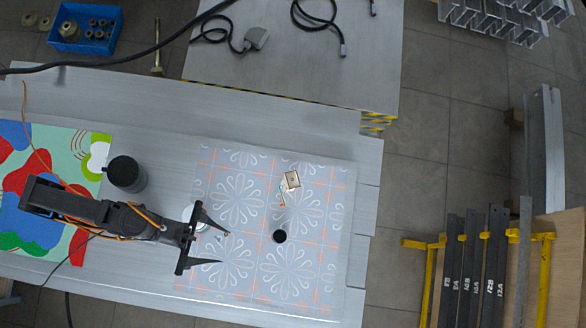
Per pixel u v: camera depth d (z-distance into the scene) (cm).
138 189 98.8
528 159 211.5
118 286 98.4
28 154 103.2
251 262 100.5
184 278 99.2
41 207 74.6
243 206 102.9
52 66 128.0
